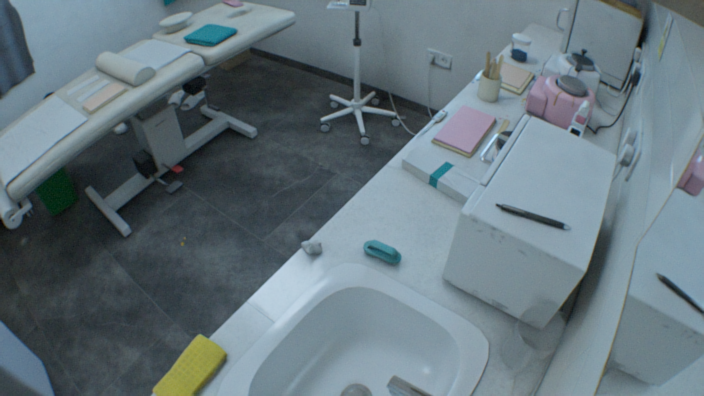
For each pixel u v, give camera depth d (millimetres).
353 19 2595
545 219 639
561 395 477
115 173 2352
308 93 2931
